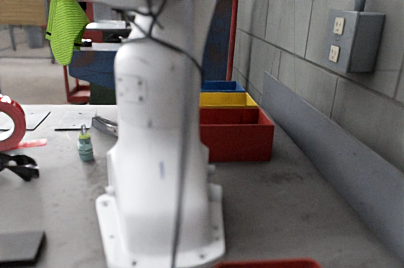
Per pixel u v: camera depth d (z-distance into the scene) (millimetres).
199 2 425
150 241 405
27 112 896
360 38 628
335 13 684
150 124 432
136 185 419
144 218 401
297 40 1022
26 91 4334
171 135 441
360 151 515
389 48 610
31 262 401
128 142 447
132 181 424
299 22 1006
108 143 737
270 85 939
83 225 478
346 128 756
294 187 591
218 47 1488
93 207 518
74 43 805
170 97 422
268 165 665
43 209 510
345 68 649
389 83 611
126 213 406
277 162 678
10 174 602
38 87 4527
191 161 447
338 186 581
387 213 455
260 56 1407
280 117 862
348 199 550
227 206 532
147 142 438
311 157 685
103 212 490
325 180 617
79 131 795
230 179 610
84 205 522
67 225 477
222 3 1422
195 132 466
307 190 583
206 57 1499
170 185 419
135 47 423
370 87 667
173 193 415
